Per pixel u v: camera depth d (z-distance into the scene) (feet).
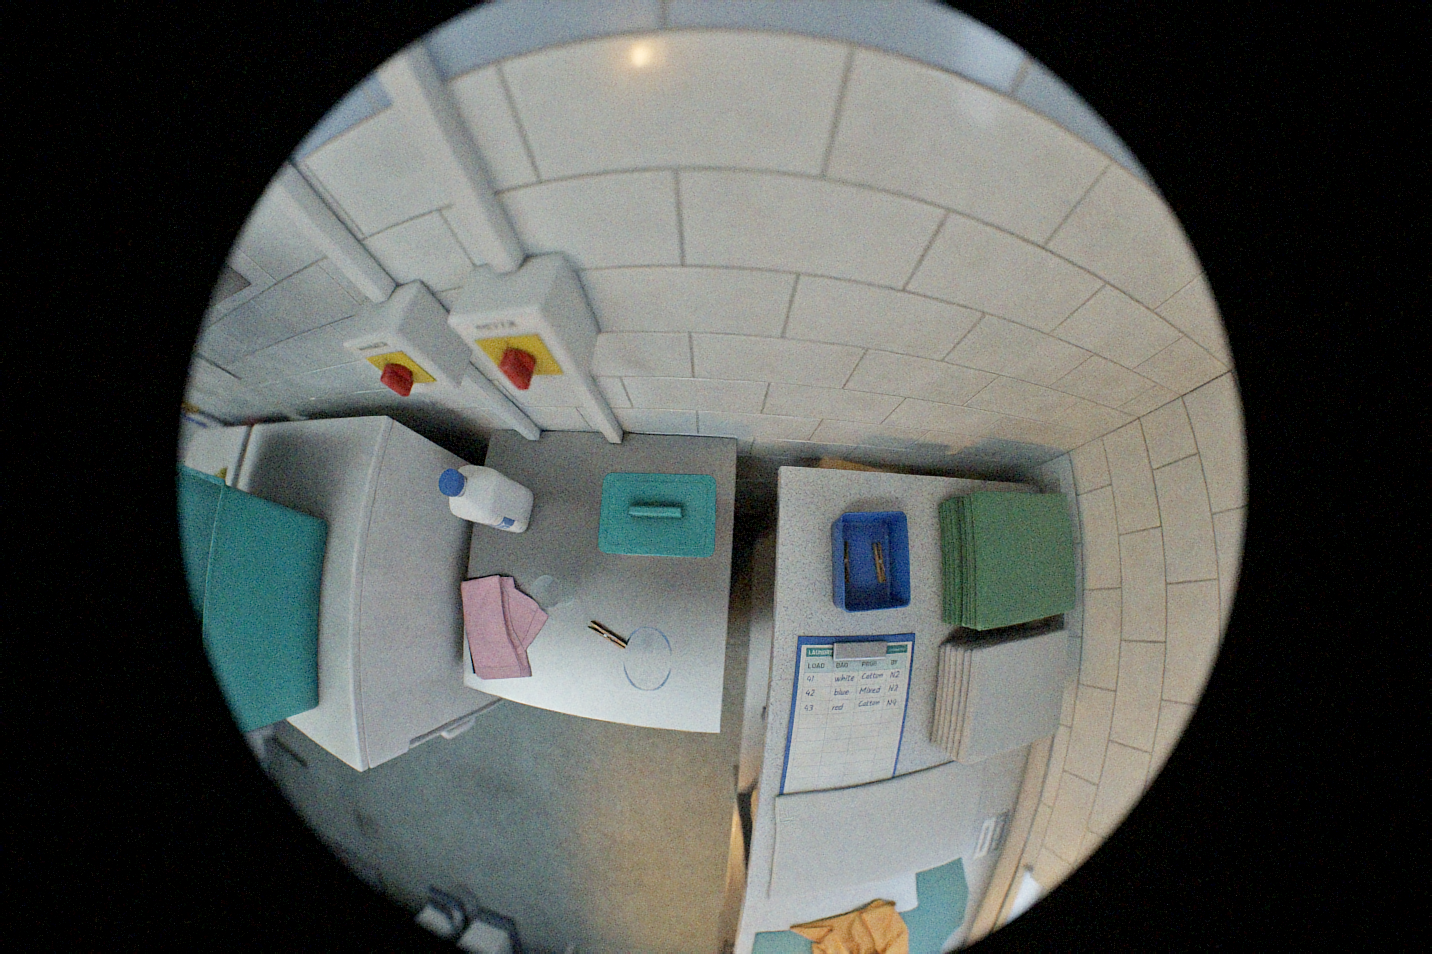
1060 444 1.774
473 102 0.390
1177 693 0.717
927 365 1.290
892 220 0.700
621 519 1.834
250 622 0.693
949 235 0.694
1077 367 1.039
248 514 0.739
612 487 1.876
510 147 0.523
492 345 0.931
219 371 1.021
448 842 3.439
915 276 0.868
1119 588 1.302
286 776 3.227
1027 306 0.840
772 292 1.033
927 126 0.433
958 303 0.928
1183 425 0.911
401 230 0.669
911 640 1.880
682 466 2.168
